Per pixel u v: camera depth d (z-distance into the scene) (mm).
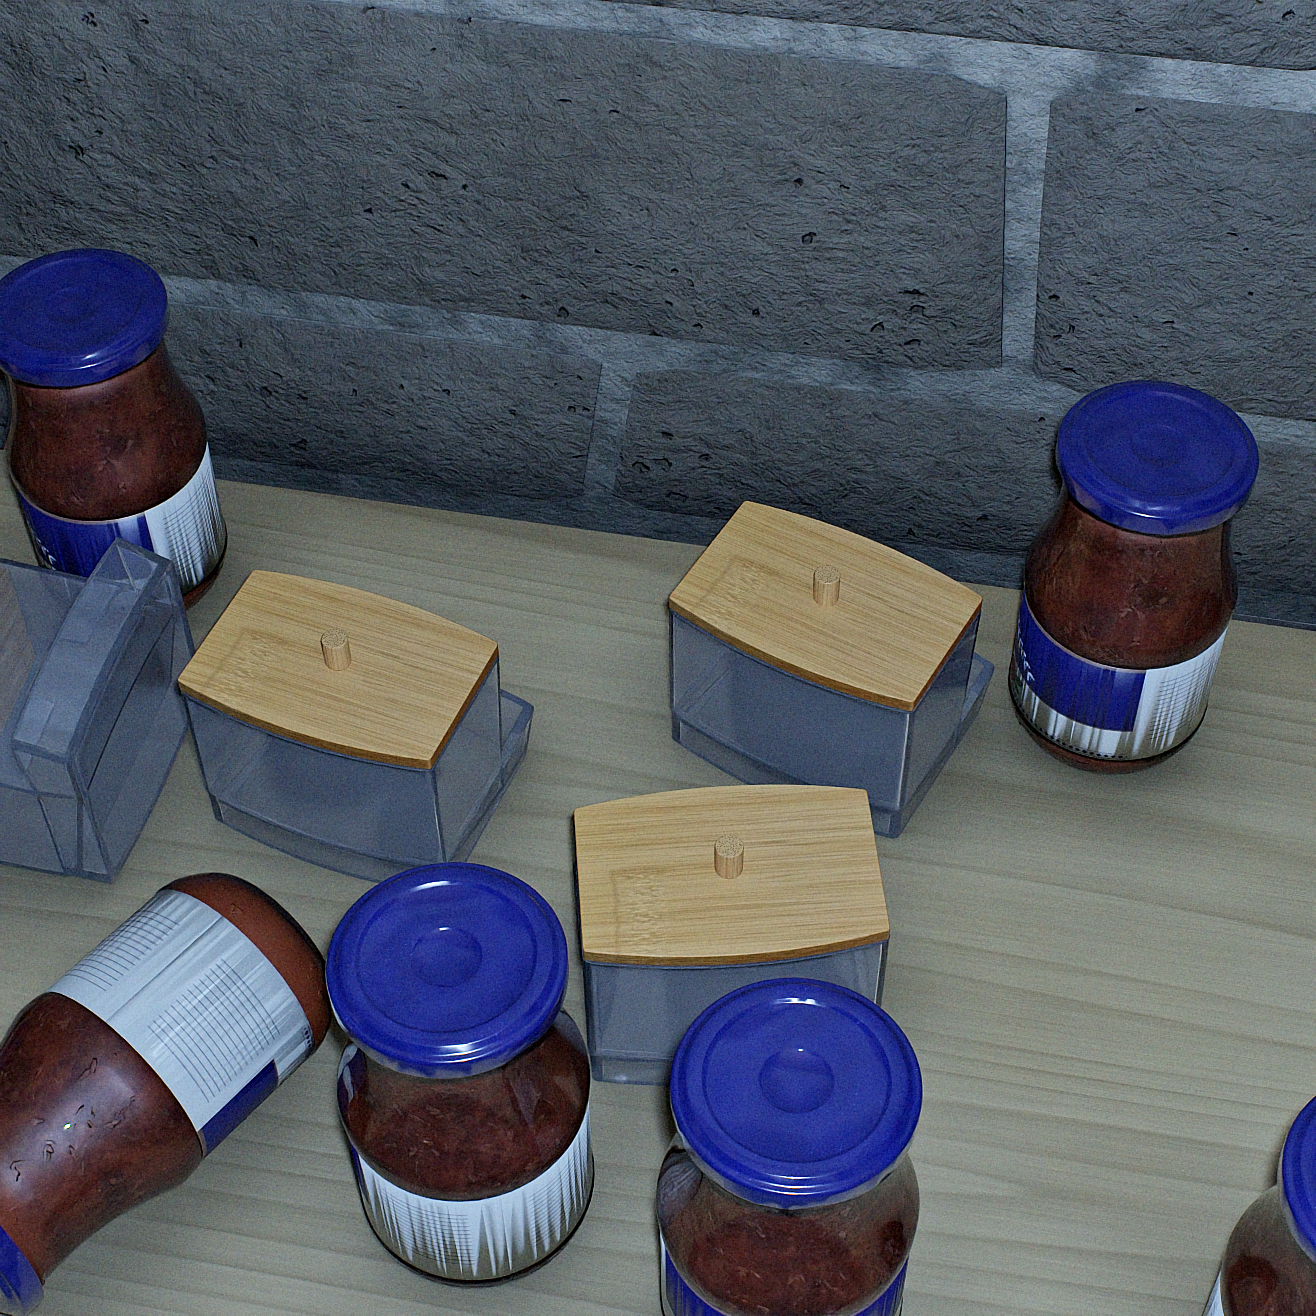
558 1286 720
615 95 804
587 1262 726
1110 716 814
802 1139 595
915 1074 608
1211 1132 754
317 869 826
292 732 769
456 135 830
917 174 804
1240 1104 761
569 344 899
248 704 775
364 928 638
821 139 801
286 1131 757
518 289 880
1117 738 822
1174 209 795
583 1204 712
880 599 805
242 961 719
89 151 869
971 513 923
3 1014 787
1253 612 935
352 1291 719
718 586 809
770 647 790
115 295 816
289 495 950
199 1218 736
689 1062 609
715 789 750
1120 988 791
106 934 808
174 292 919
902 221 820
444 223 862
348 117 833
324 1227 734
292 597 807
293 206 870
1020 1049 776
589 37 789
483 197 849
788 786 751
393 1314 714
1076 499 758
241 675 784
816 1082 607
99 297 815
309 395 944
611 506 963
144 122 853
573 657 891
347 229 874
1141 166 784
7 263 925
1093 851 829
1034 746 861
